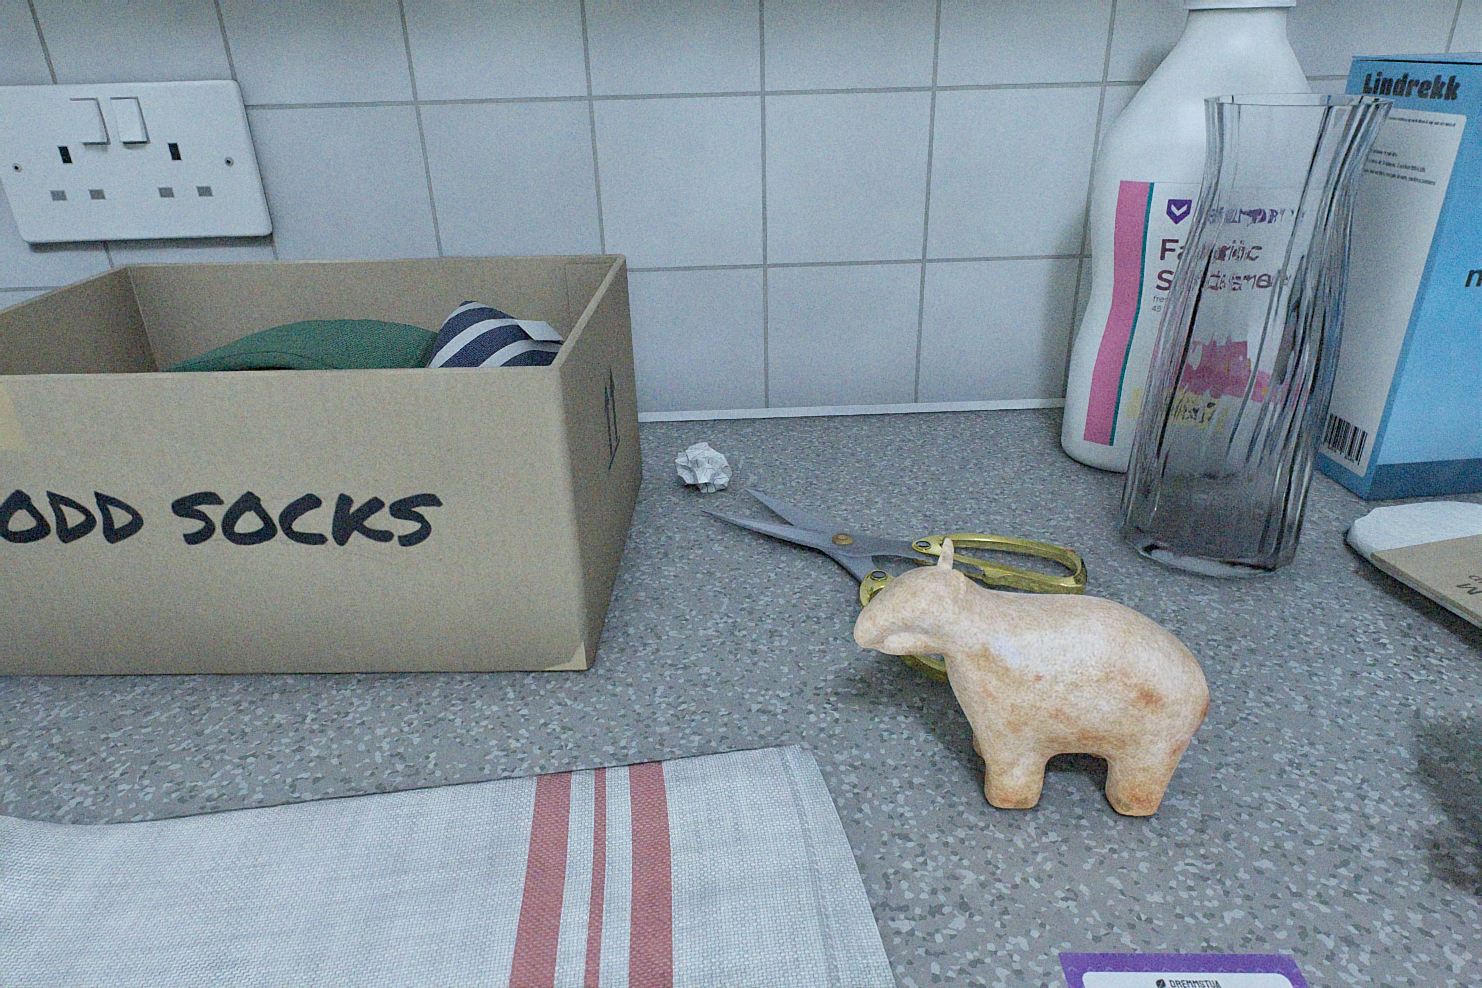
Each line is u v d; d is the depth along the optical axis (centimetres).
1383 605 42.1
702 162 57.1
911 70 55.3
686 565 46.7
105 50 53.4
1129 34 54.9
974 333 62.3
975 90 55.9
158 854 30.2
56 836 30.3
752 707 36.8
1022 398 64.4
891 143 57.0
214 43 53.4
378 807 31.8
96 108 53.6
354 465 35.1
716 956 26.1
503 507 35.8
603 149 56.6
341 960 26.5
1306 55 55.7
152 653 39.0
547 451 34.7
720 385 63.2
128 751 35.3
